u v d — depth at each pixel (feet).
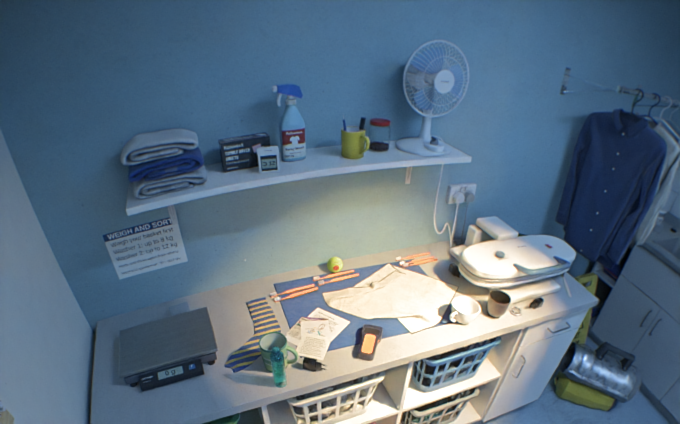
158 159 3.332
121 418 3.836
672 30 4.136
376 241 5.688
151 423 3.800
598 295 8.750
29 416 2.768
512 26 3.781
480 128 4.809
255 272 5.345
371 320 4.795
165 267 4.772
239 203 4.540
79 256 4.190
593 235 5.595
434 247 5.980
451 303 5.029
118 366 4.331
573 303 5.087
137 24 2.746
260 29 3.178
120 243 4.302
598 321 8.110
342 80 3.840
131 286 4.764
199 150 3.620
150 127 3.520
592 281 7.139
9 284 2.851
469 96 4.405
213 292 5.228
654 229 6.753
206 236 4.691
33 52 2.523
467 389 6.352
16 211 3.144
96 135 3.347
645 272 6.568
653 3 3.736
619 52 4.328
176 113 3.520
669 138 4.084
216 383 4.150
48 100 2.897
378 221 5.441
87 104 3.093
